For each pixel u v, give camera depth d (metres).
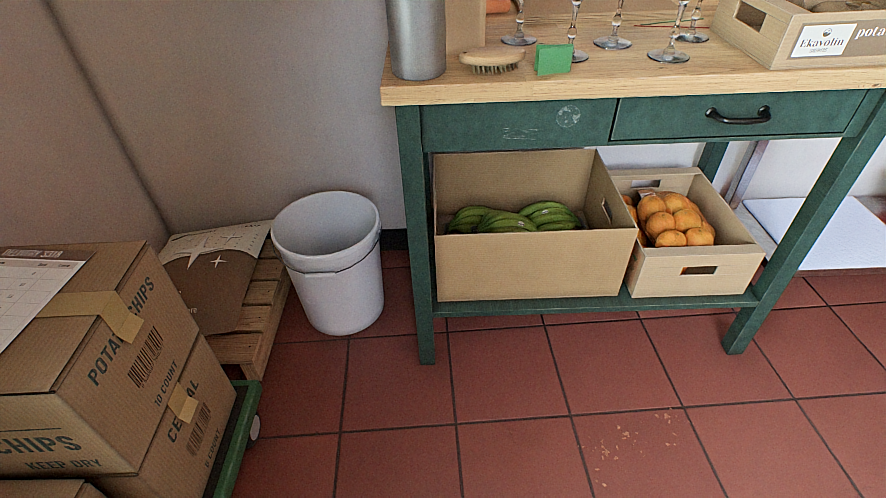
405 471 1.185
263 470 1.198
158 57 1.321
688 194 1.532
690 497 1.120
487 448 1.223
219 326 1.297
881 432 1.224
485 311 1.262
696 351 1.425
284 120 1.453
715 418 1.265
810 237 1.107
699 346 1.439
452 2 0.867
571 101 0.886
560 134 0.931
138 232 1.560
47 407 0.644
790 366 1.377
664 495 1.125
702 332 1.477
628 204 1.478
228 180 1.593
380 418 1.294
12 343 0.675
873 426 1.236
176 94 1.392
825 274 1.403
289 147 1.515
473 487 1.152
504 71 0.853
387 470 1.189
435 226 1.162
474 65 0.836
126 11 1.241
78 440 0.705
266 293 1.517
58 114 1.248
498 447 1.224
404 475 1.178
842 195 1.028
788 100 0.891
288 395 1.355
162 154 1.523
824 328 1.475
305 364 1.432
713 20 0.970
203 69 1.345
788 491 1.124
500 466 1.188
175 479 0.895
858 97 0.889
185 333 0.947
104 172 1.412
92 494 0.760
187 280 1.367
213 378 1.054
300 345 1.486
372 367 1.417
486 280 1.239
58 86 1.251
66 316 0.710
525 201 1.536
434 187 1.288
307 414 1.309
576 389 1.342
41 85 1.198
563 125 0.918
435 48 0.804
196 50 1.310
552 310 1.264
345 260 1.289
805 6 0.960
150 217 1.627
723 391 1.324
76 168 1.304
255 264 1.498
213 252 1.447
